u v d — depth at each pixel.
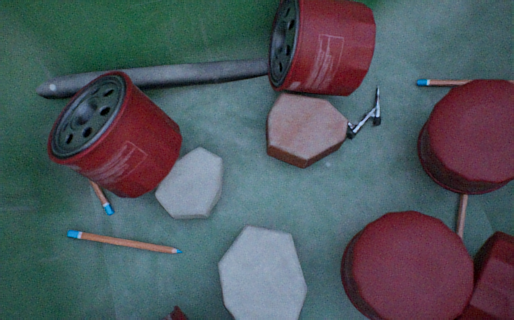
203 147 0.435
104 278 0.396
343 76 0.377
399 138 0.434
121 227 0.412
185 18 0.404
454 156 0.343
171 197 0.383
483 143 0.335
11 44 0.371
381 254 0.317
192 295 0.393
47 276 0.366
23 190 0.379
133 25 0.394
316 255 0.402
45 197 0.394
